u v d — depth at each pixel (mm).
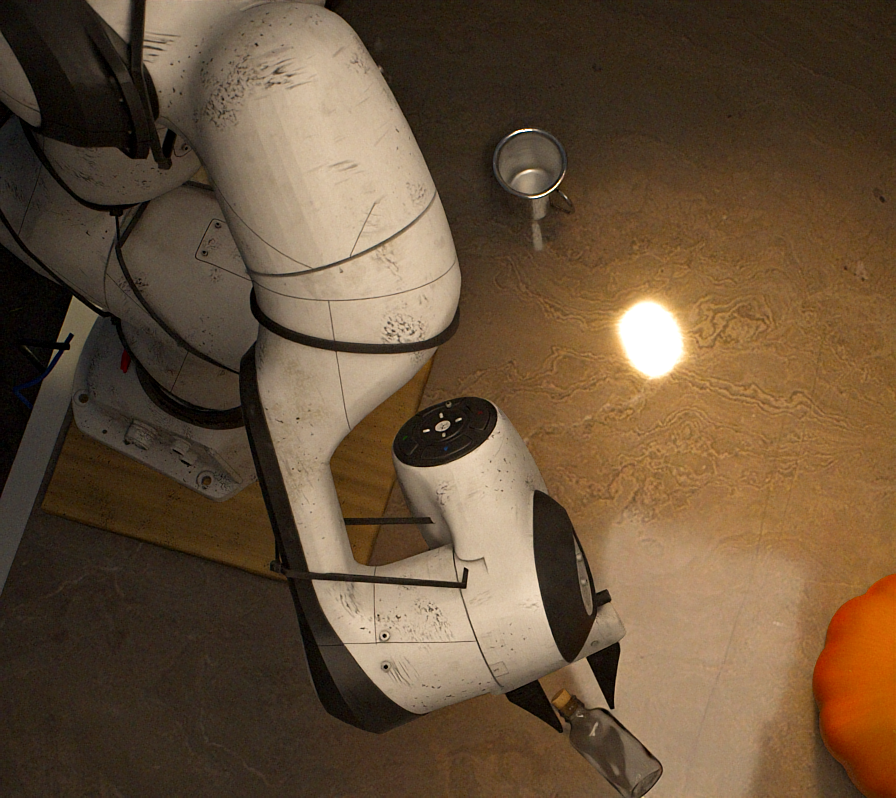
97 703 1513
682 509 1549
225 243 1162
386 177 872
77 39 842
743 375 1570
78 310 1576
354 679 1036
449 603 1030
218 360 1196
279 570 1011
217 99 844
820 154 1607
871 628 1398
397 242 885
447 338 934
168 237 1160
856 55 1624
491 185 1598
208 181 1595
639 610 1532
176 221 1163
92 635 1523
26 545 1536
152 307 1176
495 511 1041
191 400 1374
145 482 1531
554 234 1591
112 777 1502
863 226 1596
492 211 1594
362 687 1038
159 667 1519
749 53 1623
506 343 1573
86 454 1535
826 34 1627
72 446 1536
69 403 1561
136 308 1184
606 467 1554
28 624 1524
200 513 1527
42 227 1154
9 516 1543
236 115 843
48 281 2498
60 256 1177
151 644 1522
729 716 1517
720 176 1602
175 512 1527
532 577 1027
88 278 1183
